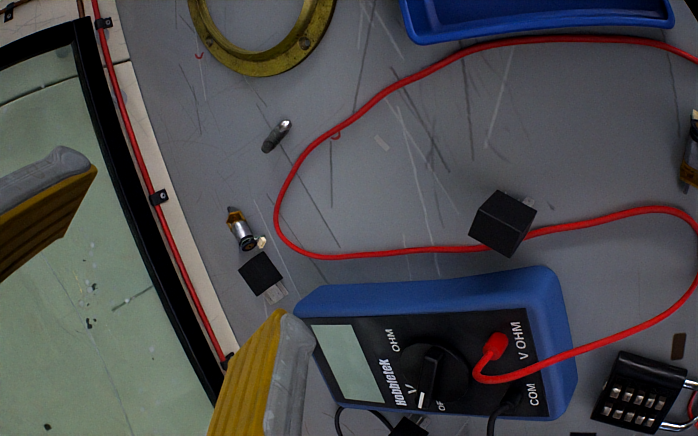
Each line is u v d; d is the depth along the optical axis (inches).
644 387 8.14
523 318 8.53
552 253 9.15
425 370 9.68
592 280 8.79
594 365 9.38
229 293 16.61
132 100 14.90
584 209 8.39
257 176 13.38
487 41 8.25
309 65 10.86
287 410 3.74
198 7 11.73
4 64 9.68
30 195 3.48
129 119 14.62
